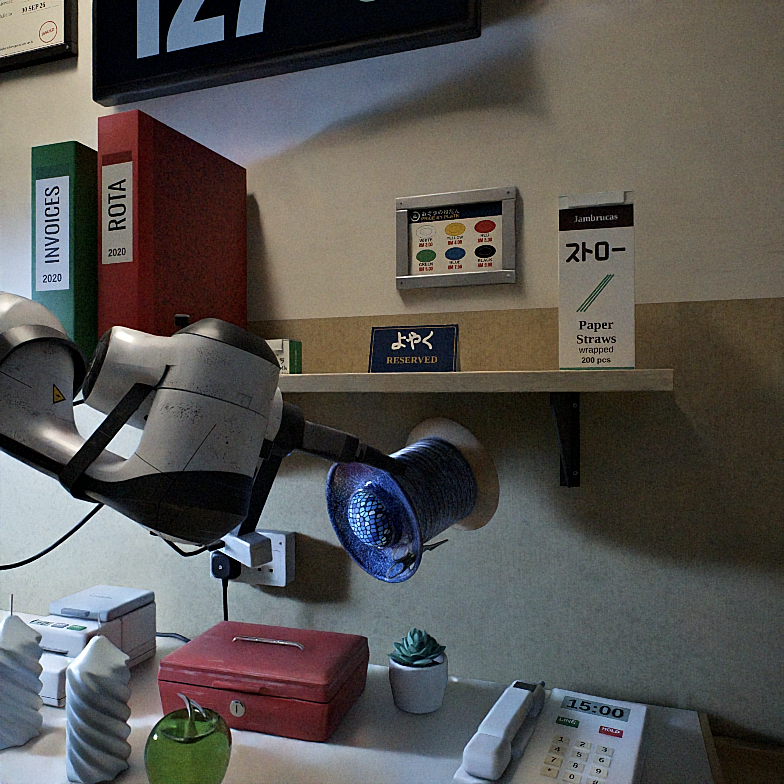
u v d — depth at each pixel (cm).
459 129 100.4
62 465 53.2
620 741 73.9
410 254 102.5
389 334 87.7
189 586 116.7
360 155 105.8
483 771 69.1
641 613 91.5
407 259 102.1
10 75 131.3
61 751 79.3
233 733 83.5
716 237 88.5
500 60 98.3
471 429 99.7
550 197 95.8
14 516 130.6
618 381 64.2
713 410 88.5
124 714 75.5
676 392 90.1
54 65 127.4
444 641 101.0
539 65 96.4
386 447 104.3
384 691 95.1
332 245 107.5
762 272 86.6
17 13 130.1
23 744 80.8
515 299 97.5
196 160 98.4
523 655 97.0
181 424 50.1
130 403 53.5
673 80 90.3
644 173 91.5
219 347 51.7
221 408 50.8
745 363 87.3
